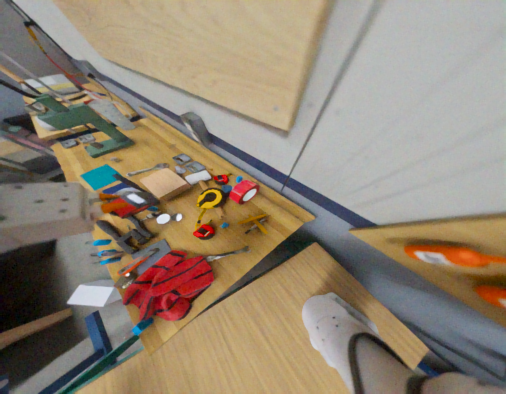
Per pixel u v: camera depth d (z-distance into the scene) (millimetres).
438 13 74
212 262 380
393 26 85
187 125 404
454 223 143
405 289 380
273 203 489
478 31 71
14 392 766
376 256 340
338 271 428
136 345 863
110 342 873
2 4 1074
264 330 354
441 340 528
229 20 129
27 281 1078
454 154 111
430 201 153
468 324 304
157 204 493
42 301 1002
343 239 392
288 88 142
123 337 885
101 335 871
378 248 281
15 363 829
